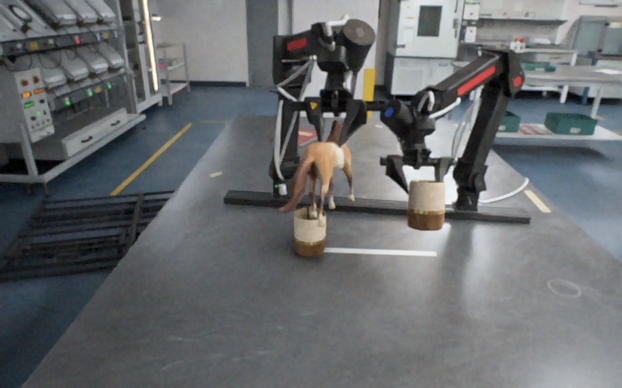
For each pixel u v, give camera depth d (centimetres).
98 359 70.4
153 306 83.1
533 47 666.3
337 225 115.3
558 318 82.1
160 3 714.0
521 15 702.4
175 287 88.8
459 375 68.9
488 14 690.3
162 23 727.5
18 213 300.9
